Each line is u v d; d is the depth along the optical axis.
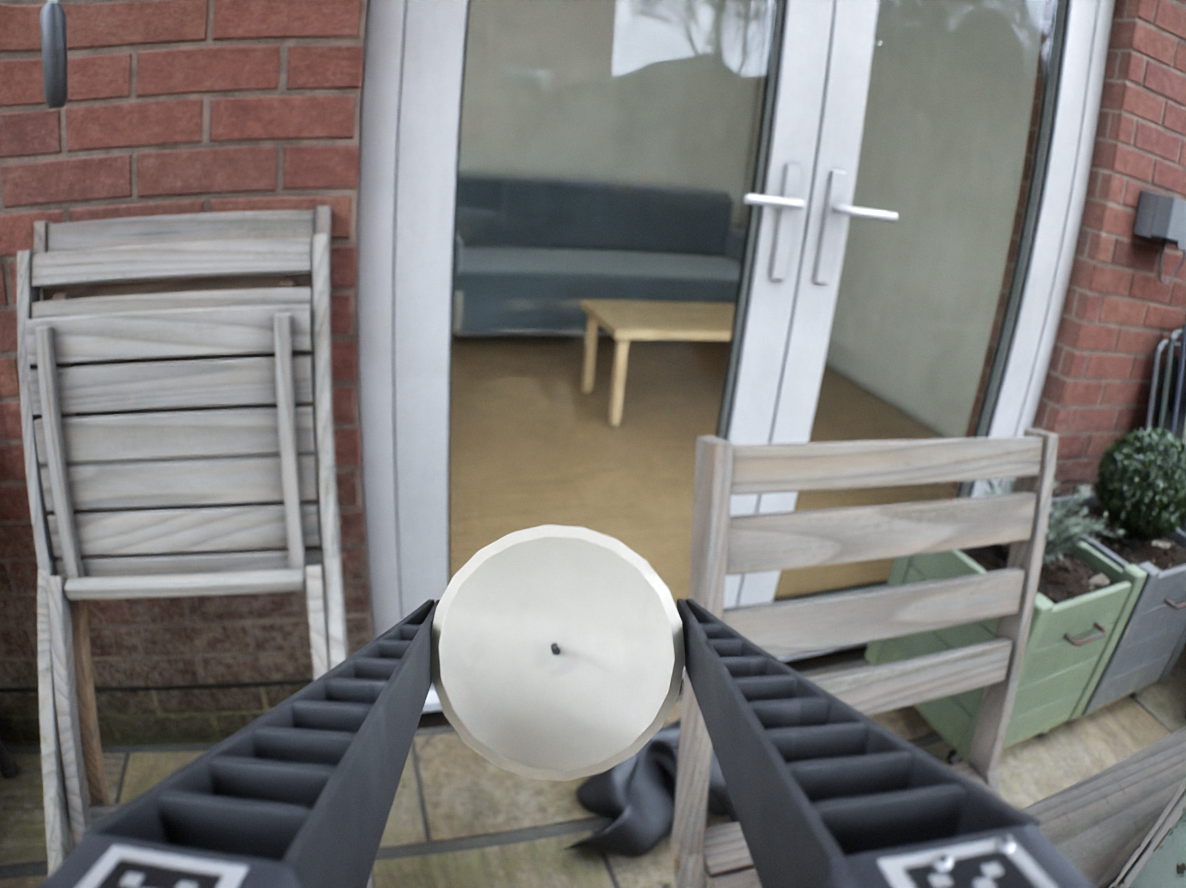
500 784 1.374
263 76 0.936
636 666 0.174
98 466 0.901
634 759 1.324
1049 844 0.074
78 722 0.870
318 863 0.081
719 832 0.786
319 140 1.003
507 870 1.191
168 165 0.941
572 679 0.176
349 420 1.187
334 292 1.101
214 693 1.313
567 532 0.176
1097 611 1.326
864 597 0.751
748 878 0.726
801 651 0.740
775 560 0.711
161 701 1.284
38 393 0.849
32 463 0.866
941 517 0.763
